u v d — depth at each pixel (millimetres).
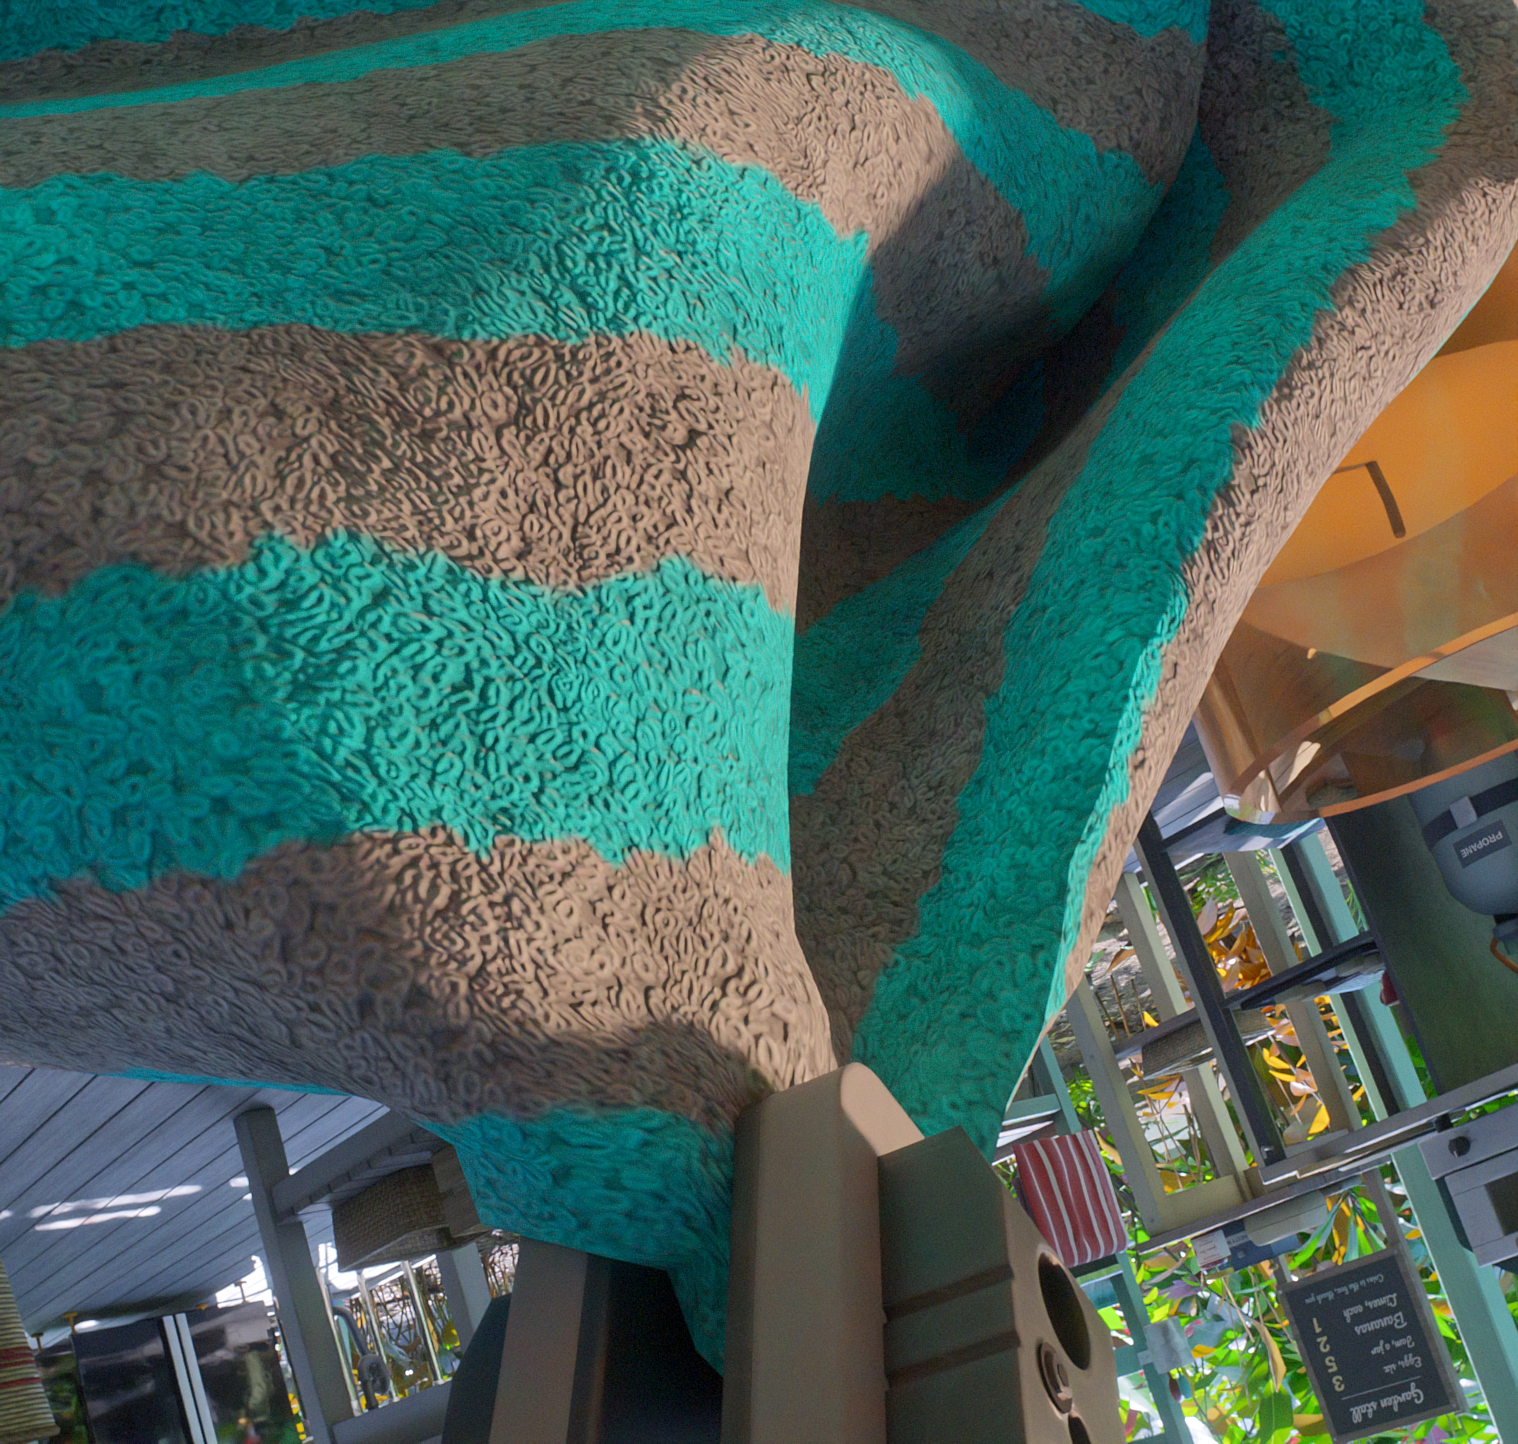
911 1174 96
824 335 136
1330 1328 3885
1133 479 146
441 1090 93
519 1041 93
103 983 99
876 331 161
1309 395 150
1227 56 198
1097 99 181
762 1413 83
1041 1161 4189
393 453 105
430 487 105
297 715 95
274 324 108
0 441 99
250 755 94
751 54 138
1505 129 170
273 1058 99
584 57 132
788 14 150
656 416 115
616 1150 95
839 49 148
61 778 94
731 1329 88
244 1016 96
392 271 113
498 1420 92
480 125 123
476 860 96
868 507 195
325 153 120
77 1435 5431
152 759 94
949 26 174
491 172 120
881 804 148
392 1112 3347
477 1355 103
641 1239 95
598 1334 93
